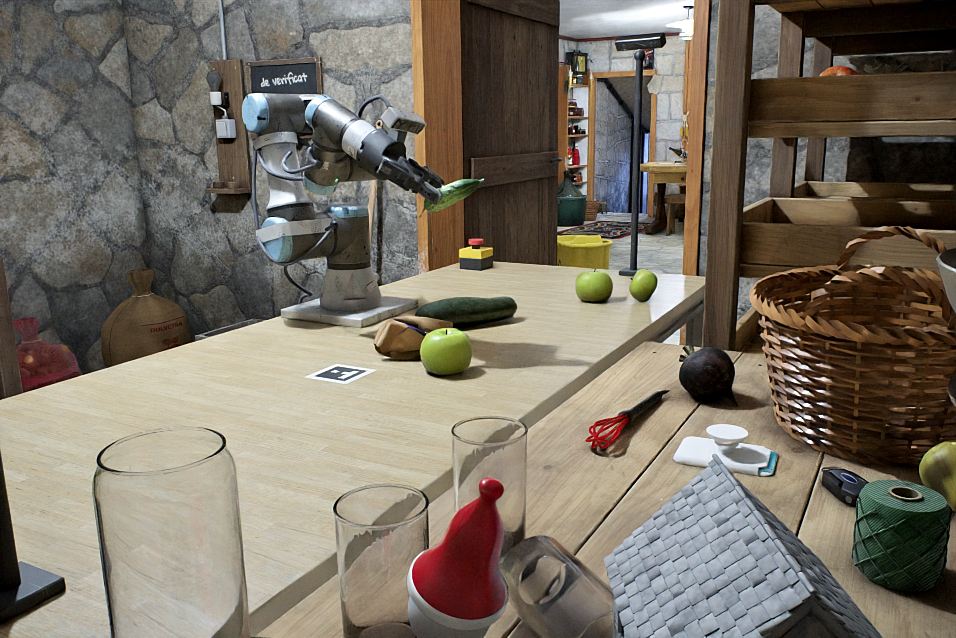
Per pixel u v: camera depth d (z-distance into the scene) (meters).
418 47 2.852
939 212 1.569
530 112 3.743
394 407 1.116
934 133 1.135
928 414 0.761
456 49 3.047
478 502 0.301
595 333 1.499
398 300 1.725
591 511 0.708
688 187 2.499
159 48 3.475
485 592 0.306
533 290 1.902
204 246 3.589
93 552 0.741
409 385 1.210
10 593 0.655
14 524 0.796
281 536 0.765
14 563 0.660
